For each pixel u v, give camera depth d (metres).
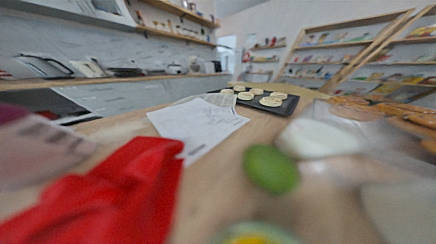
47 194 0.088
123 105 1.040
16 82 0.642
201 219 0.082
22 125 0.089
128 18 0.847
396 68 1.328
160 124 0.209
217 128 0.198
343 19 1.350
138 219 0.064
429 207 0.063
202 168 0.123
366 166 0.129
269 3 1.700
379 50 1.169
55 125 0.115
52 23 0.754
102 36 0.946
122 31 1.018
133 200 0.065
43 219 0.067
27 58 0.654
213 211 0.086
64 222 0.078
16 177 0.090
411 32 1.017
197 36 1.453
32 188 0.100
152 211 0.080
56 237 0.066
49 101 0.944
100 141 0.162
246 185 0.106
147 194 0.072
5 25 0.655
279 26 1.801
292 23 1.675
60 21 0.774
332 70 1.722
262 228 0.053
